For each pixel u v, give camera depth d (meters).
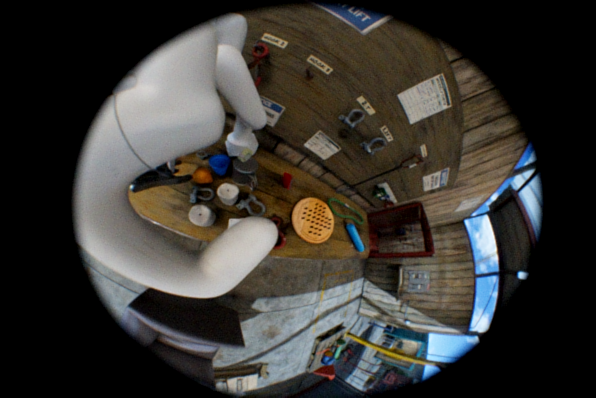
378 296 1.534
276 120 0.343
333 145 0.439
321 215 0.588
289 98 0.249
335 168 0.586
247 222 0.137
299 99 0.252
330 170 0.654
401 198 0.726
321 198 0.673
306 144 0.457
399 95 0.152
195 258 0.077
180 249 0.069
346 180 0.670
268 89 0.211
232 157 0.392
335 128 0.354
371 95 0.190
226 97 0.113
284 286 1.055
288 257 0.410
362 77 0.139
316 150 0.484
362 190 0.741
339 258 0.594
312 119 0.330
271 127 0.378
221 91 0.093
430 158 0.326
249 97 0.136
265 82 0.183
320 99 0.245
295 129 0.384
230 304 0.612
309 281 1.284
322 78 0.168
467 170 0.261
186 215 0.230
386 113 0.234
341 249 0.632
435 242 1.245
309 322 0.942
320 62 0.114
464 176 0.307
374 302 1.493
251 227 0.131
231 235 0.115
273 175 0.506
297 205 0.511
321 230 0.526
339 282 1.609
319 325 0.984
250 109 0.171
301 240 0.480
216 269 0.081
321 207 0.611
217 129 0.061
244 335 0.447
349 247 0.692
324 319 1.089
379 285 1.699
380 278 1.792
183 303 0.217
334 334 0.889
